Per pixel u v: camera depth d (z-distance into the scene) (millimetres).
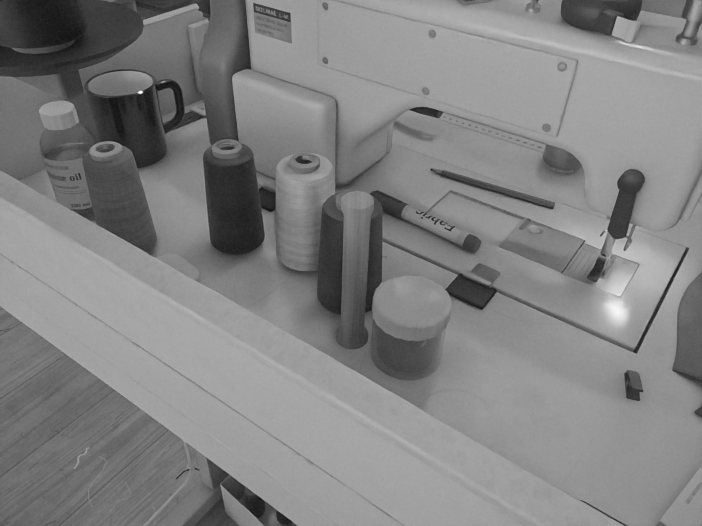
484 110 533
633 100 459
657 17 492
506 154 782
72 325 509
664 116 453
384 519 357
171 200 686
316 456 367
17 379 1452
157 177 722
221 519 1198
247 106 675
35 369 1476
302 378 327
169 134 803
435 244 629
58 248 439
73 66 351
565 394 488
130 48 759
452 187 714
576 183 732
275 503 445
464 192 706
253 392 373
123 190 554
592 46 460
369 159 717
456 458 292
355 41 575
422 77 552
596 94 473
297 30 613
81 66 357
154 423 1364
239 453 437
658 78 442
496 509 285
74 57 369
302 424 357
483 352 520
